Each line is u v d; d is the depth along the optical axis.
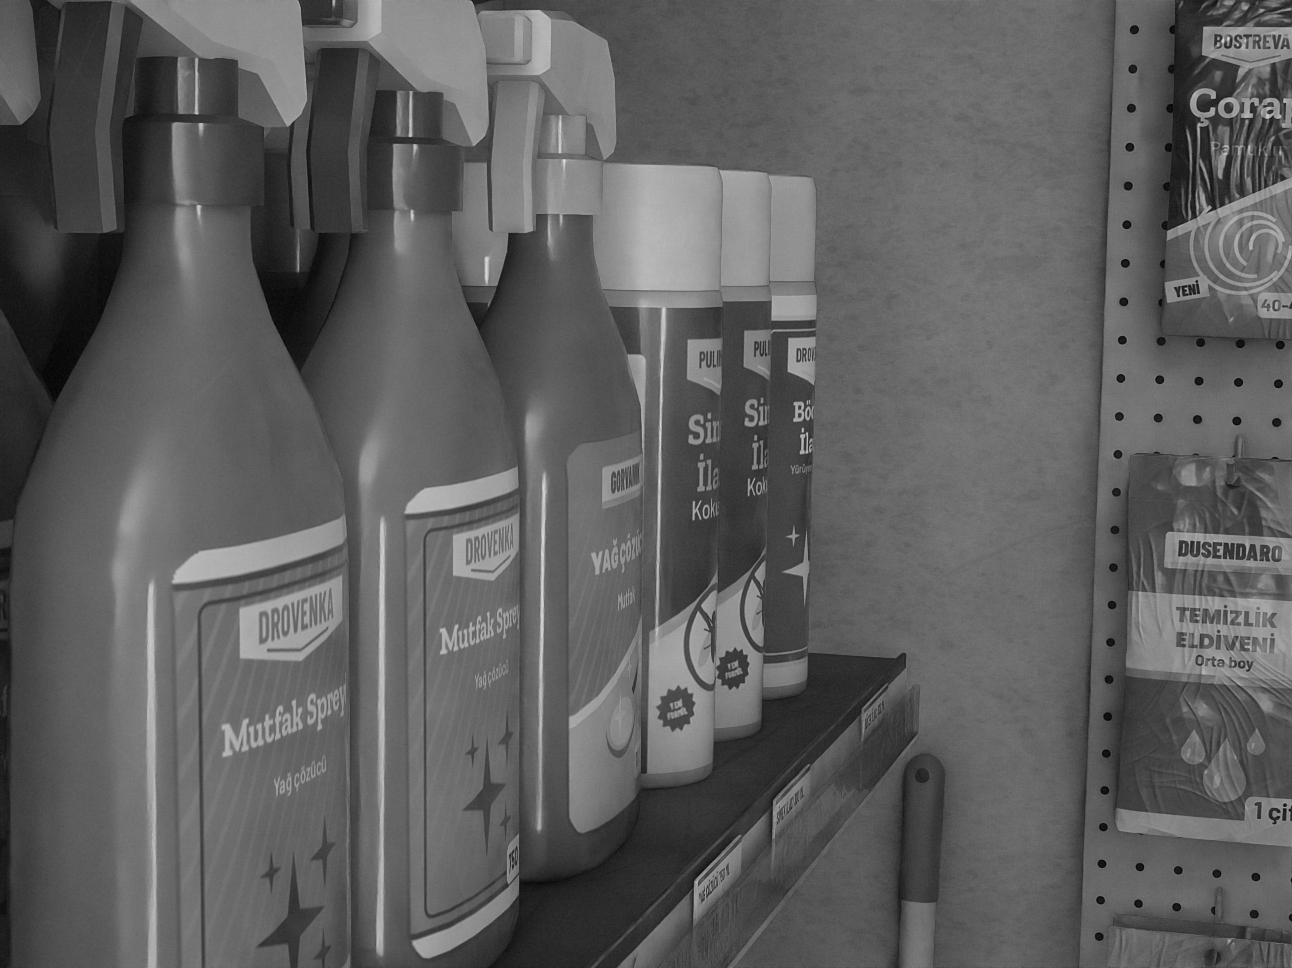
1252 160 1.438
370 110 0.602
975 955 1.671
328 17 0.582
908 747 1.124
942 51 1.616
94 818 0.486
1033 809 1.650
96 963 0.489
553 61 0.726
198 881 0.495
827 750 0.966
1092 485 1.618
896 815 1.676
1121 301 1.580
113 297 0.512
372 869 0.611
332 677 0.544
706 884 0.767
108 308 0.512
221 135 0.509
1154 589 1.489
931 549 1.651
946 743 1.662
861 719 1.030
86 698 0.484
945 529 1.647
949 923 1.673
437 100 0.636
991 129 1.613
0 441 0.533
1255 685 1.473
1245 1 1.440
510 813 0.670
